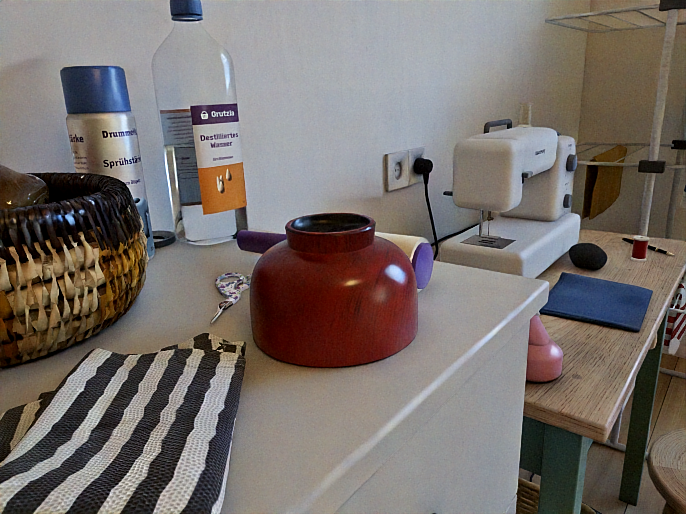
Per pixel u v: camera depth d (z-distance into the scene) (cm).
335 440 25.7
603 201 169.7
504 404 44.6
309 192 93.1
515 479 50.9
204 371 29.3
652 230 212.7
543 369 65.6
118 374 29.3
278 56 82.3
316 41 88.5
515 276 46.8
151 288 47.9
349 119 98.8
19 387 31.8
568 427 60.9
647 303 88.5
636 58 201.0
